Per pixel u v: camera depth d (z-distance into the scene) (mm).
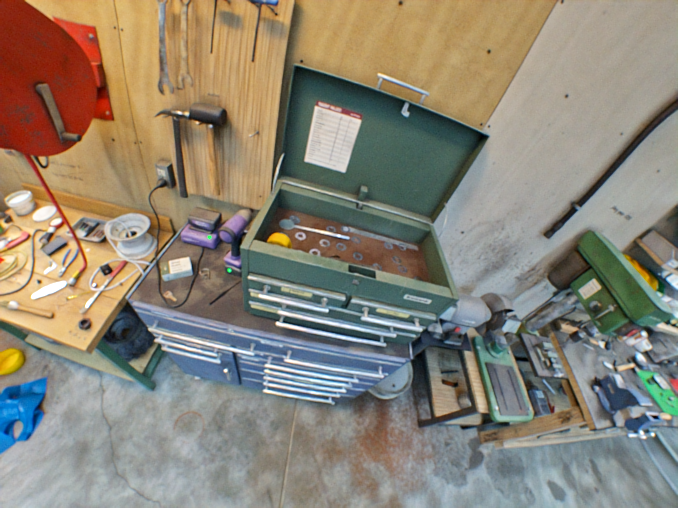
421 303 671
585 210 840
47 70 433
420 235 885
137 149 806
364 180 833
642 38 434
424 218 904
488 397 1122
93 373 1175
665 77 477
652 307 581
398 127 700
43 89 431
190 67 587
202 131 728
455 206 902
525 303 1329
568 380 1149
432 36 531
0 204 1028
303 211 847
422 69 591
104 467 908
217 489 1026
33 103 428
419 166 782
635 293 646
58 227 905
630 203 778
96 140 773
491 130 686
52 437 894
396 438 1435
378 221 854
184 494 964
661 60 456
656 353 1334
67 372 1116
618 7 405
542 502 1282
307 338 781
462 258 1102
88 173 883
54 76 452
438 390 1521
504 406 1085
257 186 871
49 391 1013
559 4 418
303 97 658
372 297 666
